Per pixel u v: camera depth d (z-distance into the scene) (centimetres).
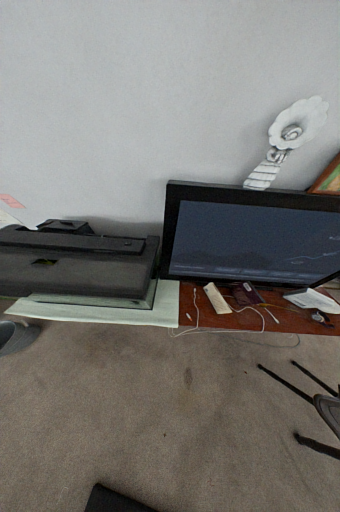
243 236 45.4
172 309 59.4
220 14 17.6
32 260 31.0
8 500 46.7
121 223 58.4
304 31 18.3
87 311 56.1
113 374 75.0
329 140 28.6
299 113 23.3
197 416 64.8
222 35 18.9
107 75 22.7
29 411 62.6
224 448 58.1
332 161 29.6
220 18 17.9
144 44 19.9
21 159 36.2
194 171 36.3
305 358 87.6
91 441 57.3
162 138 30.1
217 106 25.1
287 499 50.1
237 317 58.7
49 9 18.0
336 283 147.7
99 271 29.6
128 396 68.6
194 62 21.0
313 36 18.6
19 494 47.6
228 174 36.4
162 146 31.5
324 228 41.2
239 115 26.0
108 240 36.8
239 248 50.1
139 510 45.9
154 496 48.9
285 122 24.3
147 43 19.8
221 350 88.0
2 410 62.3
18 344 74.0
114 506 46.1
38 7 18.0
